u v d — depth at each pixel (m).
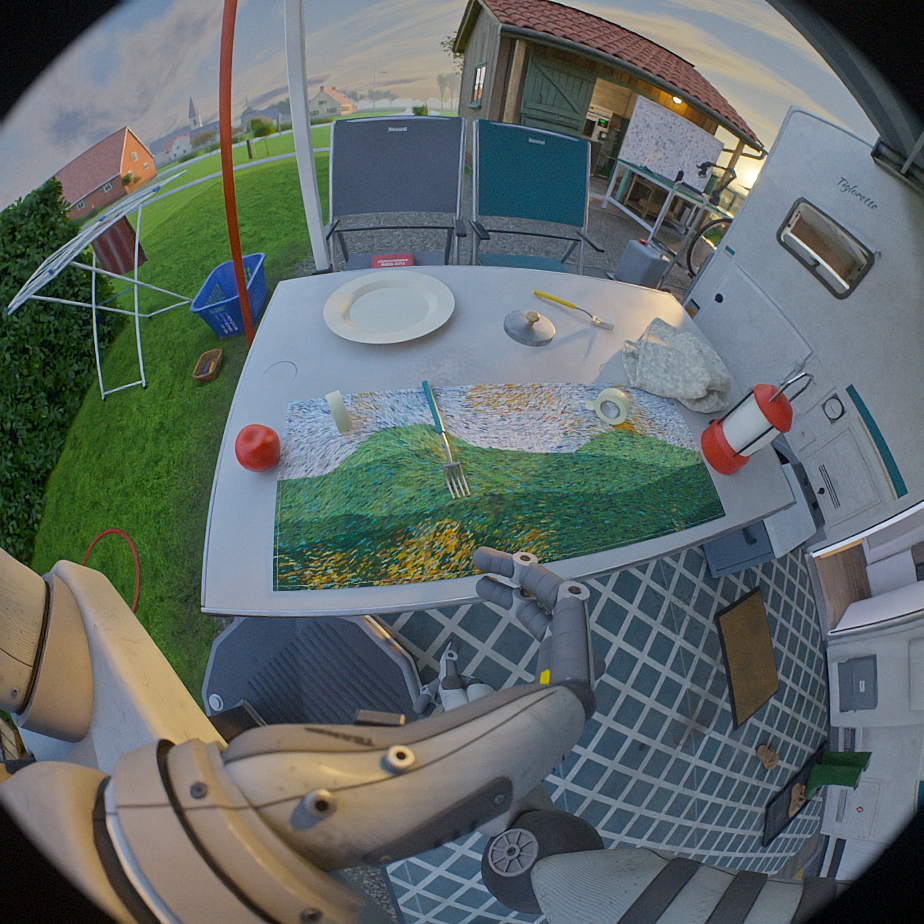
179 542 0.933
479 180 0.890
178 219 2.790
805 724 0.666
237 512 0.350
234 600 0.299
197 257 2.008
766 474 0.474
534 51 1.689
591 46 1.259
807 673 0.815
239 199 2.939
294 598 0.314
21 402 0.626
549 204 0.993
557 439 0.449
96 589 0.174
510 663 0.897
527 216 1.012
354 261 1.103
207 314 1.260
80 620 0.131
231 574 0.313
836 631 0.854
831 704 0.664
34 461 0.735
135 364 1.335
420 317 0.545
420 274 0.594
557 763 0.064
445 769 0.050
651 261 1.744
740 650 0.901
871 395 0.713
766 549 0.793
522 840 0.093
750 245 1.244
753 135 1.688
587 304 0.640
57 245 0.604
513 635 0.943
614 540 0.384
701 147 2.239
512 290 0.628
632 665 0.903
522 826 0.105
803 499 0.851
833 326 0.863
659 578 1.066
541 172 0.906
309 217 0.537
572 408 0.480
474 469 0.412
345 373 0.471
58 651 0.090
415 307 0.559
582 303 0.639
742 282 1.409
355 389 0.458
